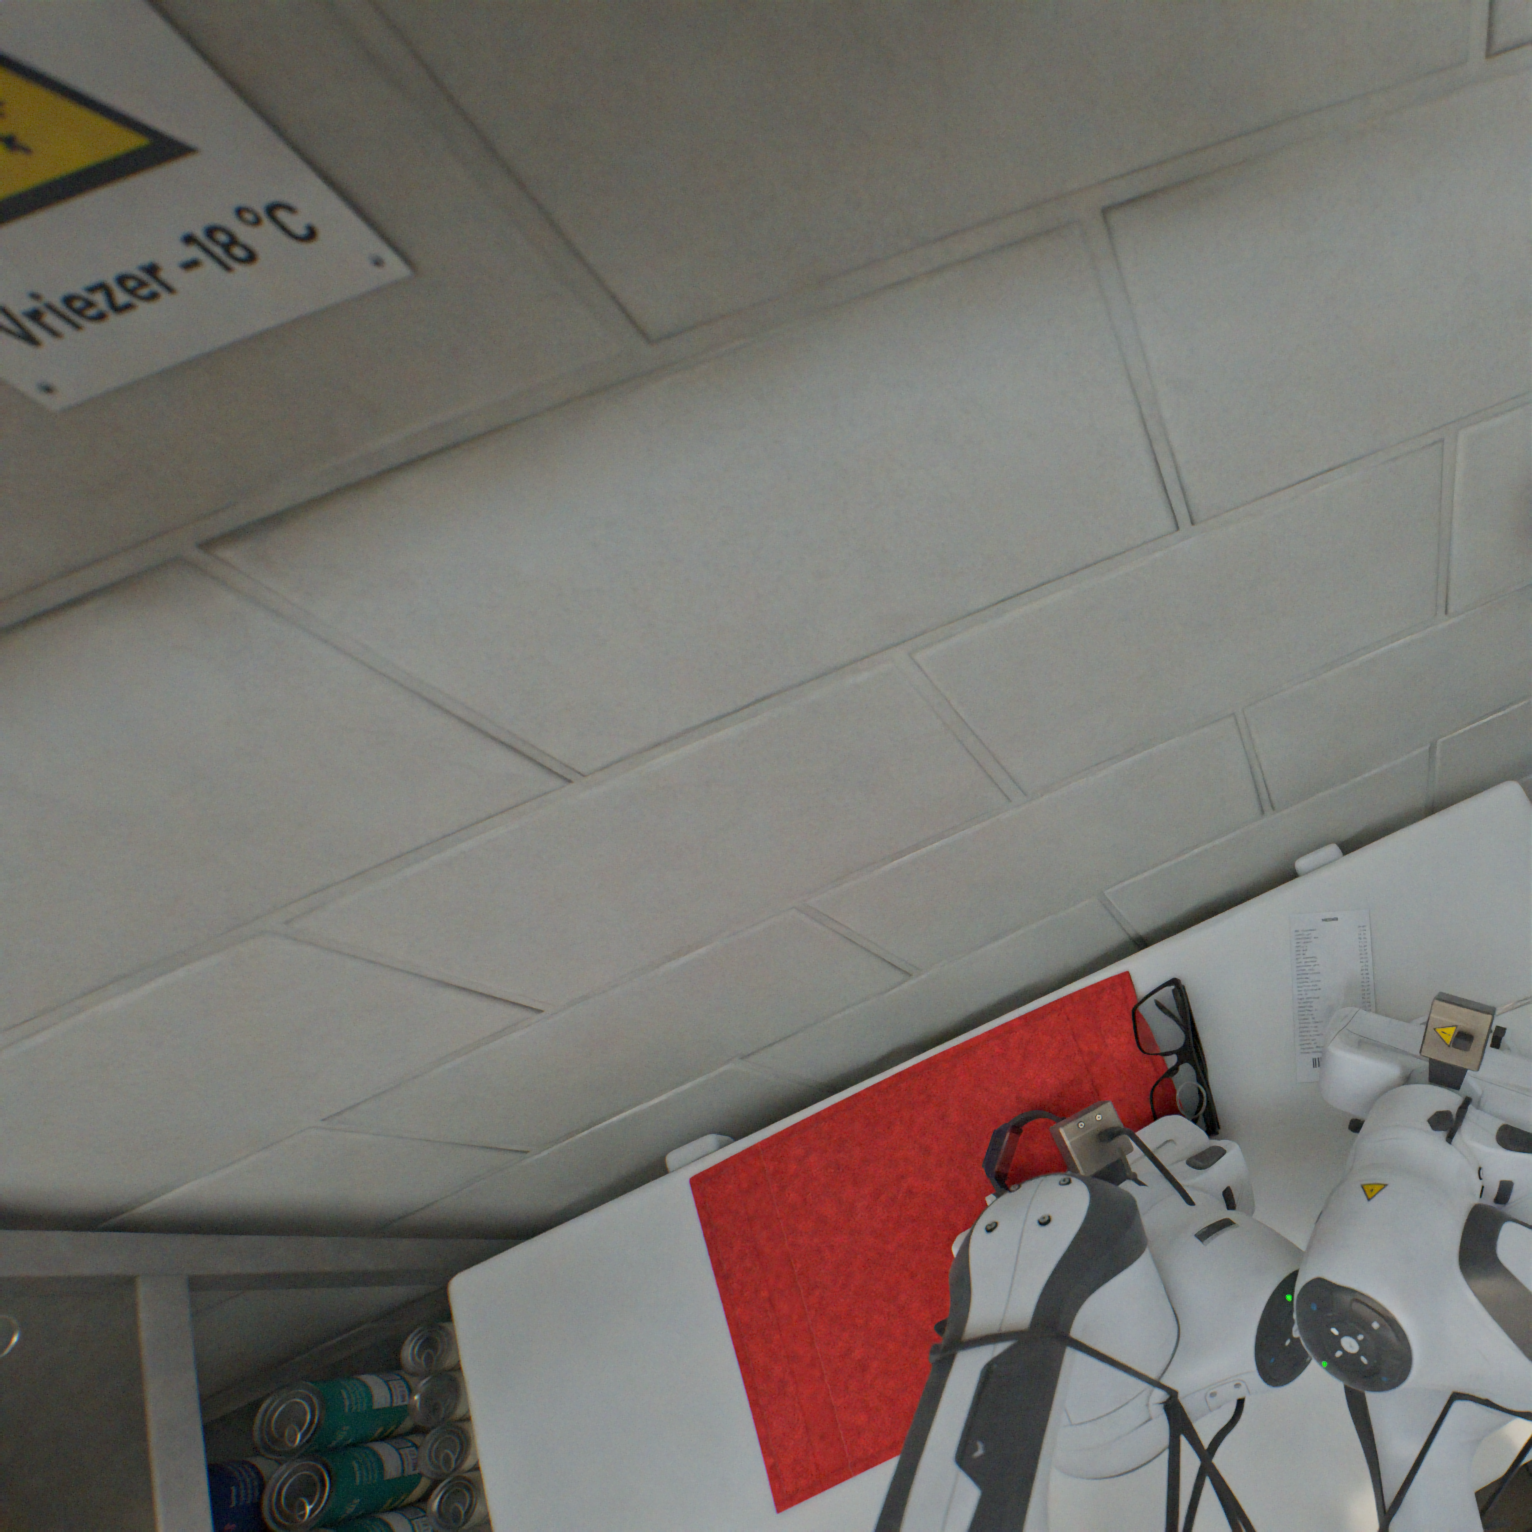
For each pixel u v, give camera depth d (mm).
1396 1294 455
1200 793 865
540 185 307
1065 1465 495
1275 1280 519
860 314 390
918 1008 974
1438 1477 529
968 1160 796
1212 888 1054
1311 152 418
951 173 361
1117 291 435
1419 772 1042
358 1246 795
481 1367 749
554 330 344
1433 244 486
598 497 403
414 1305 1020
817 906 739
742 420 404
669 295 352
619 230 328
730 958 744
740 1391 743
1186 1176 635
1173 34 355
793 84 316
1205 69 370
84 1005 495
